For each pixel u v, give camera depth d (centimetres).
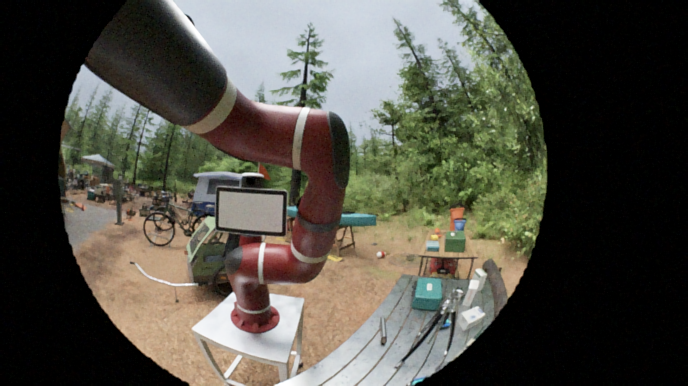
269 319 44.2
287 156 23.2
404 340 25.2
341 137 22.3
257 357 25.5
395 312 42.4
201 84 11.6
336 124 22.1
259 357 25.5
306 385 13.7
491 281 57.9
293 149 22.3
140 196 837.5
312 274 38.8
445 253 90.6
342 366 20.6
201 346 27.5
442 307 19.4
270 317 45.5
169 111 11.2
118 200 231.2
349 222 296.4
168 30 5.9
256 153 24.2
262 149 23.4
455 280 48.4
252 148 23.5
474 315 15.1
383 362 18.4
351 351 26.6
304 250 33.5
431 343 17.8
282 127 22.0
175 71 8.6
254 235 51.1
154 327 45.3
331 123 21.8
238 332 35.6
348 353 25.9
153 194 522.0
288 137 21.9
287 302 60.5
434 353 12.1
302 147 22.0
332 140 21.8
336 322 104.2
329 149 22.1
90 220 138.6
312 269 37.4
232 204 51.4
